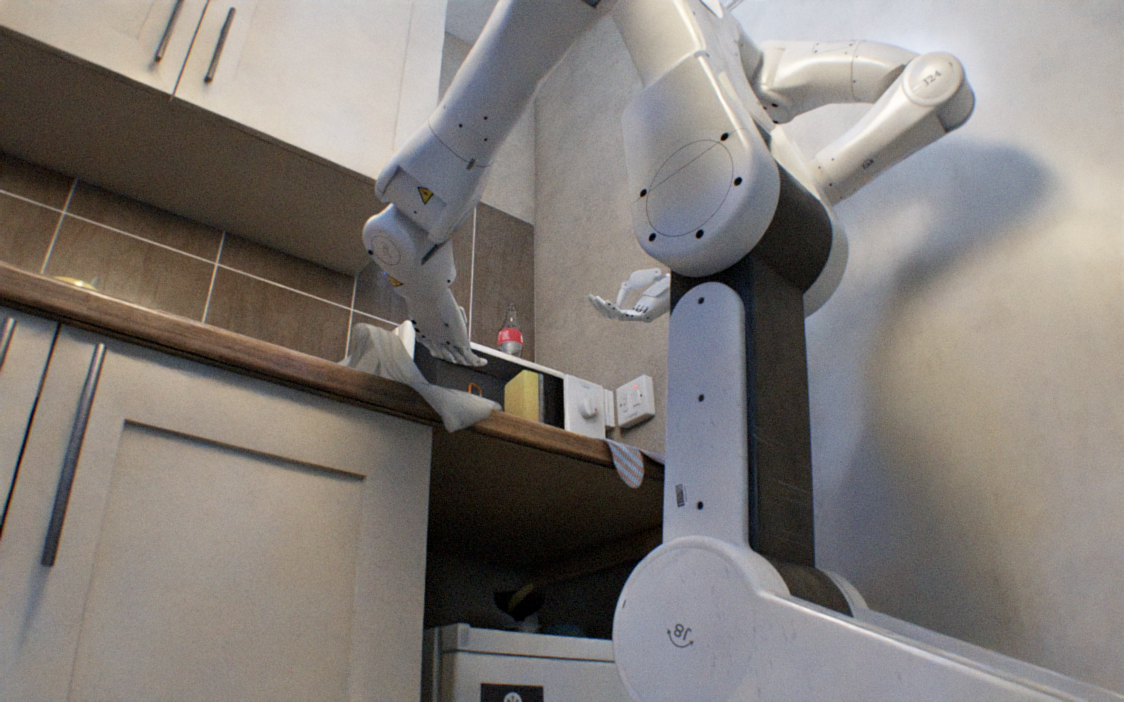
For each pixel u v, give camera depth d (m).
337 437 0.902
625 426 1.610
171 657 0.700
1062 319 0.969
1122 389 0.884
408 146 0.811
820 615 0.528
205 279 1.486
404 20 1.680
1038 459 0.947
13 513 0.653
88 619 0.666
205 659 0.719
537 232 2.153
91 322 0.751
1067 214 0.998
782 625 0.545
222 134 1.313
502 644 1.001
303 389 0.897
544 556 1.628
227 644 0.738
